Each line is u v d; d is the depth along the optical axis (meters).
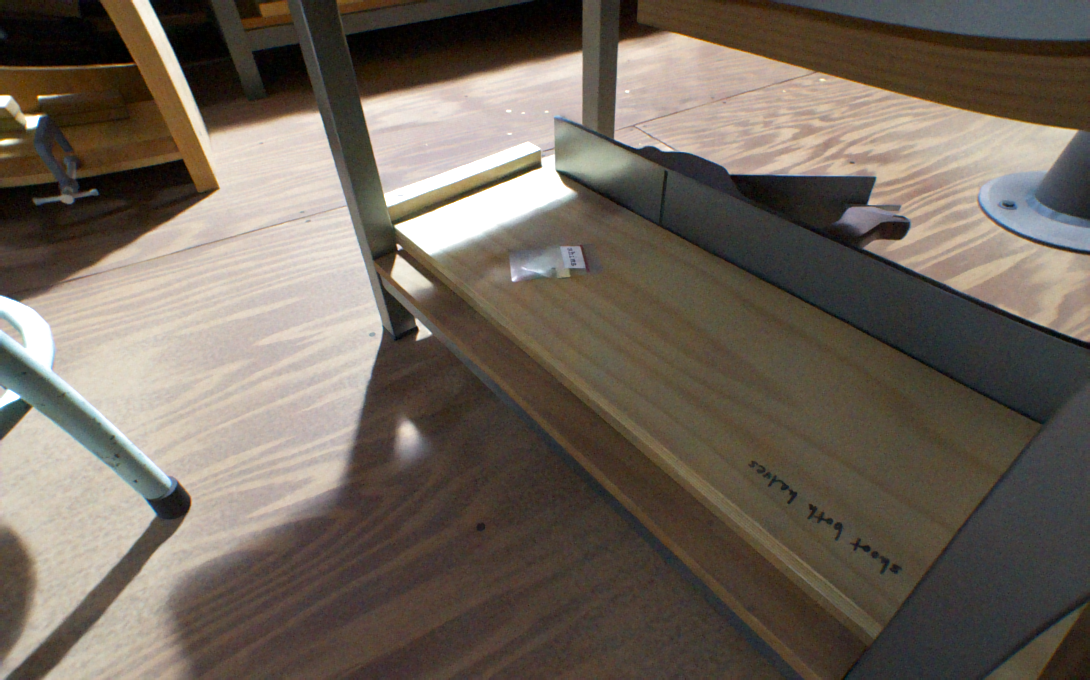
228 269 0.828
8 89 1.039
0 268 0.842
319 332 0.724
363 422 0.616
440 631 0.460
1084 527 0.182
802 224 0.494
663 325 0.501
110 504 0.554
